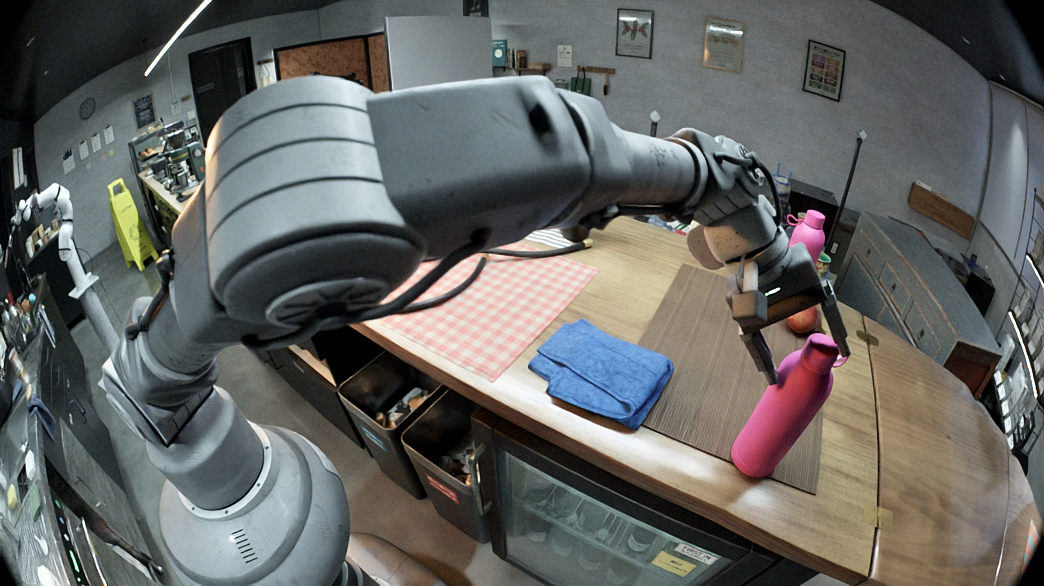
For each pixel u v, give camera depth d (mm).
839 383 582
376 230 139
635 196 237
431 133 153
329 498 480
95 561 381
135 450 1355
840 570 326
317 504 454
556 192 169
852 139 2407
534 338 706
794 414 374
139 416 263
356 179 134
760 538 407
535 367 636
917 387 541
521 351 679
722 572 505
